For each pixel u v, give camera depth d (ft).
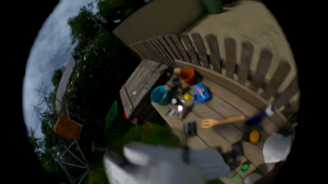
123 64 8.319
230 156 0.954
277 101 0.470
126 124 7.662
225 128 1.278
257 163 0.466
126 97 3.989
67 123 2.202
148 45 3.652
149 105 3.711
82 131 7.785
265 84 0.703
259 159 0.476
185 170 0.192
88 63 5.492
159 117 4.534
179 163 0.234
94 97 7.884
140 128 6.401
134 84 4.194
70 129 2.208
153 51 4.019
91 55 5.333
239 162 0.766
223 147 1.135
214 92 1.732
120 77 8.563
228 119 1.273
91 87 6.886
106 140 9.086
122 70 8.209
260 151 0.543
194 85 2.155
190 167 0.214
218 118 1.456
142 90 3.468
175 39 1.960
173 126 2.024
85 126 8.480
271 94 0.596
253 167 0.487
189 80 1.917
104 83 8.034
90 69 6.331
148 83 3.422
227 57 1.185
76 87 5.674
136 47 5.368
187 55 2.330
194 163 0.329
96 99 8.071
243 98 1.180
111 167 0.214
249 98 0.999
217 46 1.175
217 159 0.319
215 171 0.262
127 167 0.220
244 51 0.738
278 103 0.450
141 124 6.428
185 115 1.962
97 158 9.341
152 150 0.499
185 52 2.240
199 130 1.605
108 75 7.786
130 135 6.604
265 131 0.626
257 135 0.565
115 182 0.192
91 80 6.399
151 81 3.354
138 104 3.285
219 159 0.315
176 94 2.396
